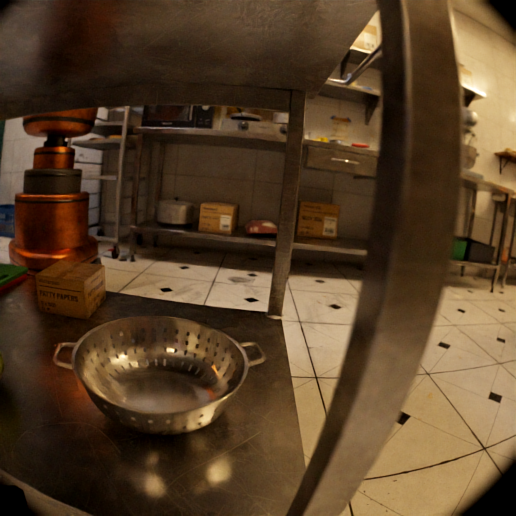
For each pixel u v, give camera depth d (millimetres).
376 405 152
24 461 235
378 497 445
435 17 108
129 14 342
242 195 2524
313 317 1450
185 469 312
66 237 1176
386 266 141
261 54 512
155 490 267
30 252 1064
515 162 2297
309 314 1483
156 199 2474
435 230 132
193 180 2509
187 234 1993
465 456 502
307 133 2409
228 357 489
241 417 433
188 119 1885
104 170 2505
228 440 379
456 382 864
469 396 766
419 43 113
